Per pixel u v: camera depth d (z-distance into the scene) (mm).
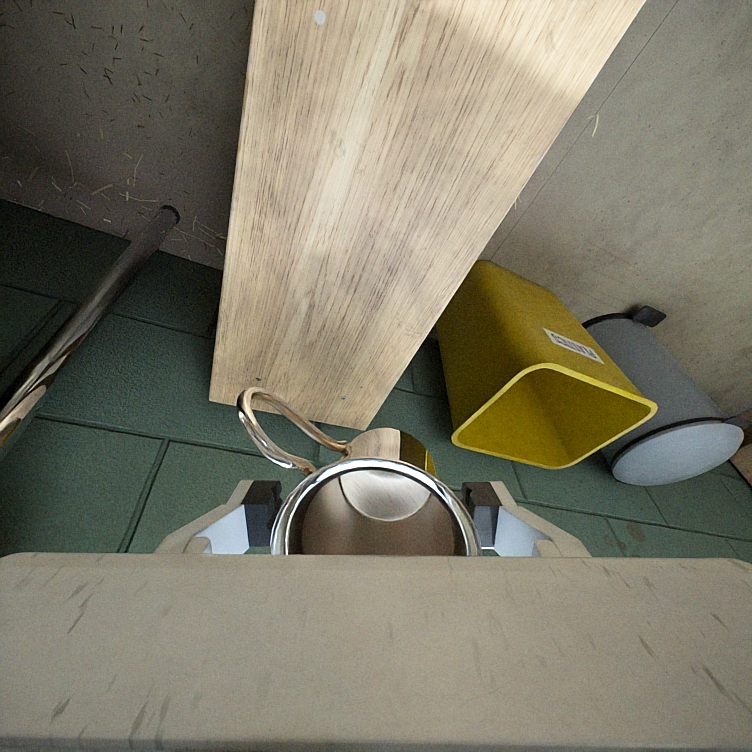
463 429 811
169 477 539
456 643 68
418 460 148
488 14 278
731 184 814
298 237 399
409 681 62
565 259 932
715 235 902
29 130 682
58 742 55
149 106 664
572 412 889
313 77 300
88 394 571
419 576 82
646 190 815
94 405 564
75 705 58
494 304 773
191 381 663
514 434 884
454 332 886
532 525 110
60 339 483
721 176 800
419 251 417
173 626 71
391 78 303
